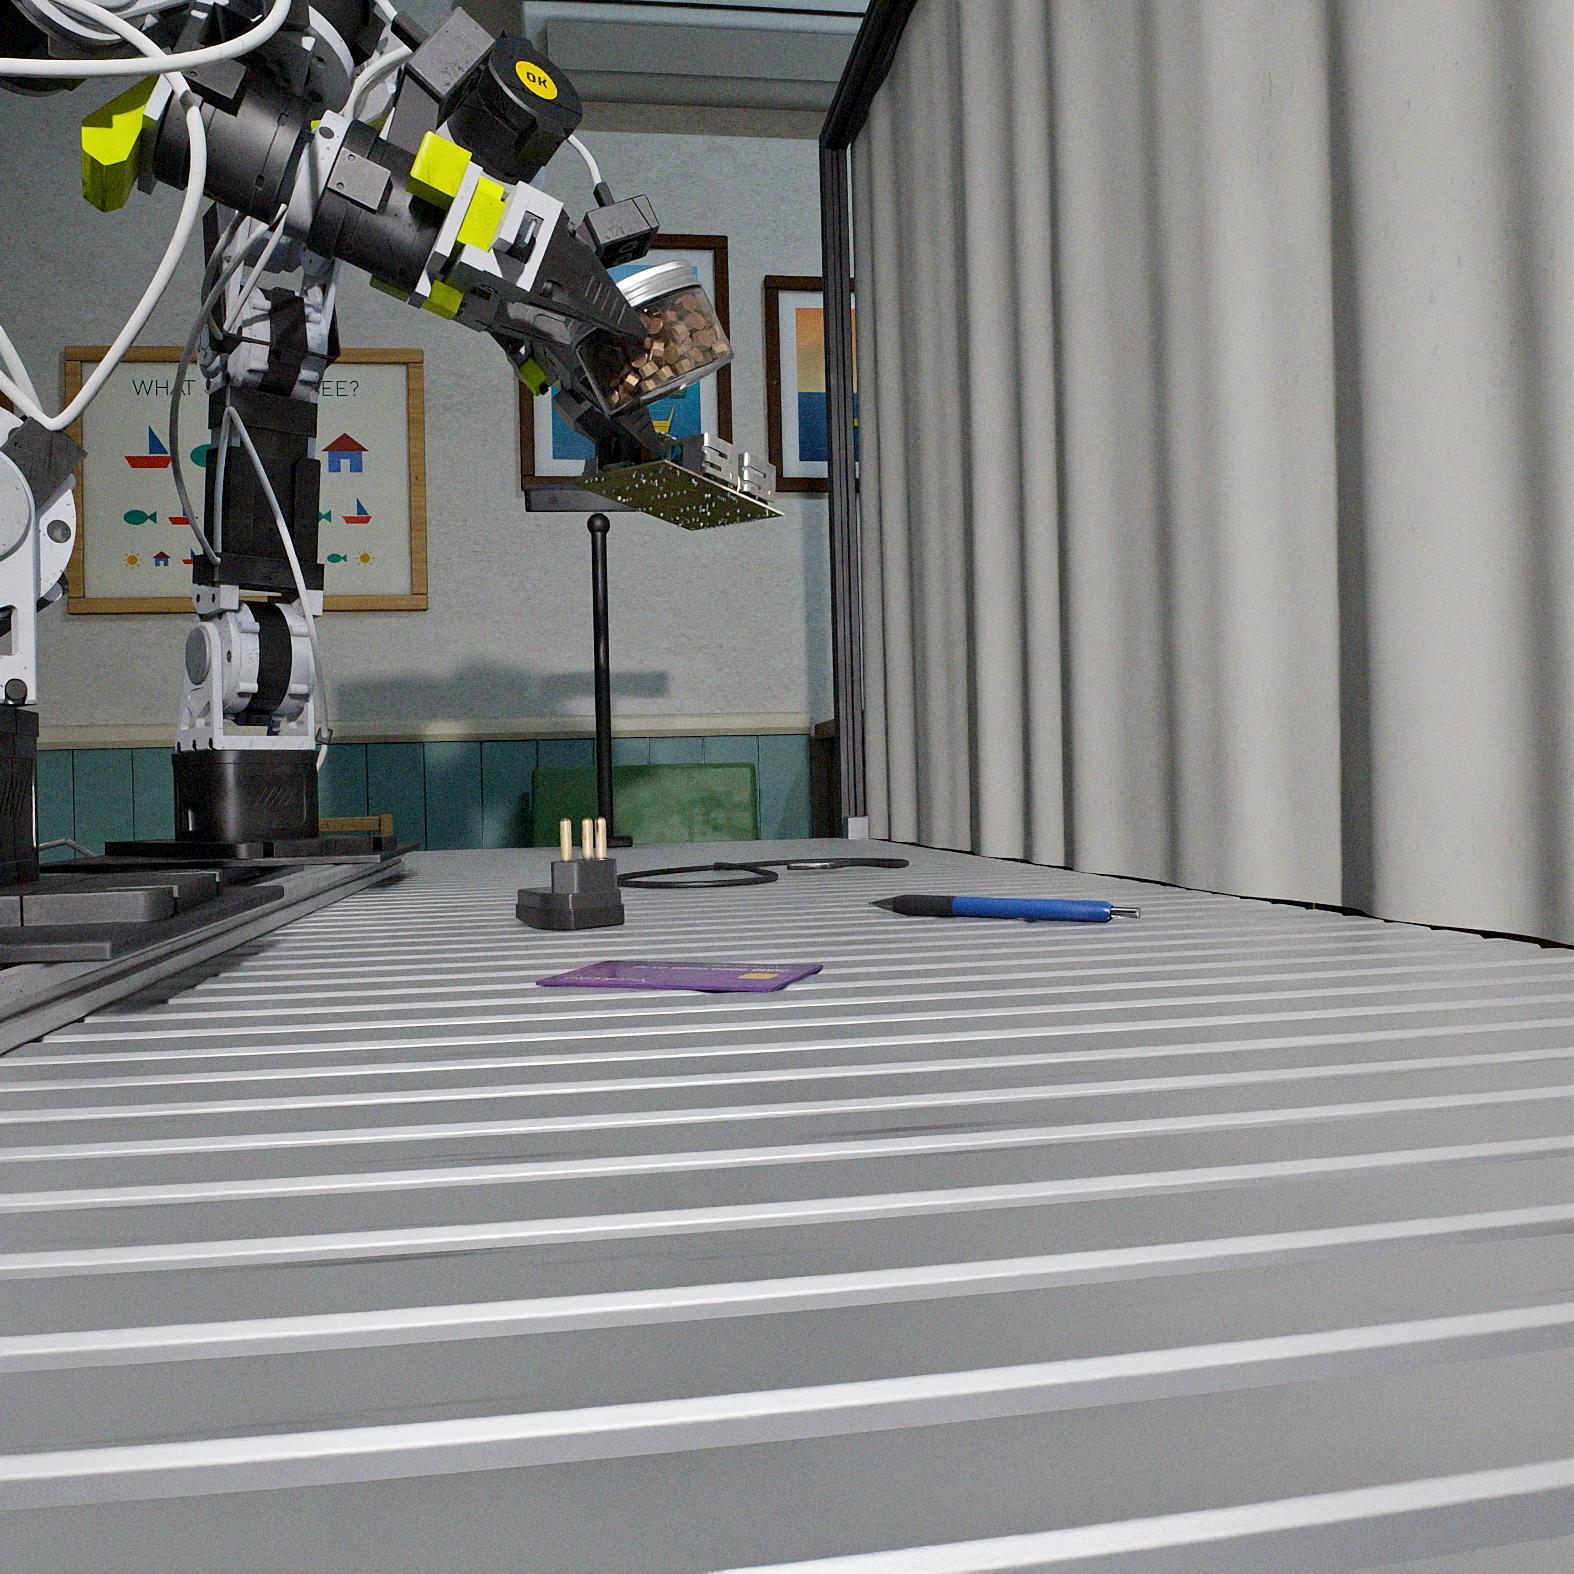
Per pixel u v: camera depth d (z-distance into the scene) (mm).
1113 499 878
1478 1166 213
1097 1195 214
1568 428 468
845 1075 305
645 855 1324
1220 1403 135
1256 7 678
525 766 2623
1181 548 768
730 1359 150
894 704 1491
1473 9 515
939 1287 176
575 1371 147
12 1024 346
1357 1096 263
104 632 2520
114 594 2515
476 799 2609
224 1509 119
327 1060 327
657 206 2674
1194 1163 221
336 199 570
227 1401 141
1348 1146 228
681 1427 138
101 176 538
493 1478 124
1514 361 501
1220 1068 293
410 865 1241
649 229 801
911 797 1462
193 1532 115
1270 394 681
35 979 362
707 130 2689
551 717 2626
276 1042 352
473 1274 178
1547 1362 141
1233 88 698
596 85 2594
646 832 2521
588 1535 114
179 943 507
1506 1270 168
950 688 1285
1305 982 409
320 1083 300
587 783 2529
